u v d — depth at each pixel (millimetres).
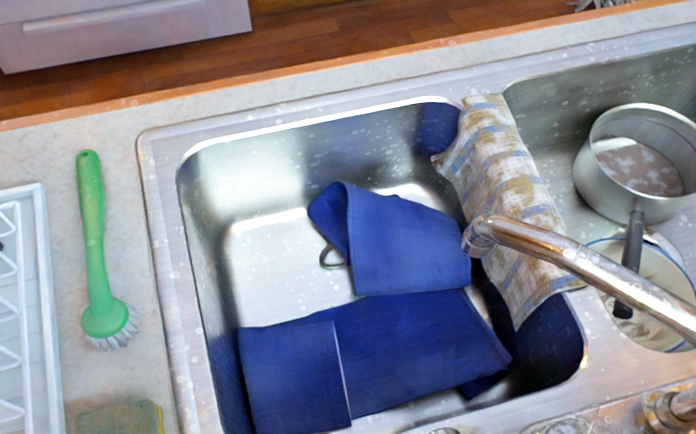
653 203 801
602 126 888
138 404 521
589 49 784
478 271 800
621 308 682
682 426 492
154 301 603
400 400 711
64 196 664
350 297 798
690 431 509
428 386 714
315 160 784
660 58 801
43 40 1799
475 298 795
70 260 625
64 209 655
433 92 745
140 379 563
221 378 597
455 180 803
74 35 1813
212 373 567
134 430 510
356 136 766
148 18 1831
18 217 618
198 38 1949
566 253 421
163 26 1871
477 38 796
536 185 669
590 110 858
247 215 841
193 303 600
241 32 1975
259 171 772
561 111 841
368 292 772
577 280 609
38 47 1815
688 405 470
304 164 785
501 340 762
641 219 764
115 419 514
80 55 1882
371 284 768
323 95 739
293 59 2003
